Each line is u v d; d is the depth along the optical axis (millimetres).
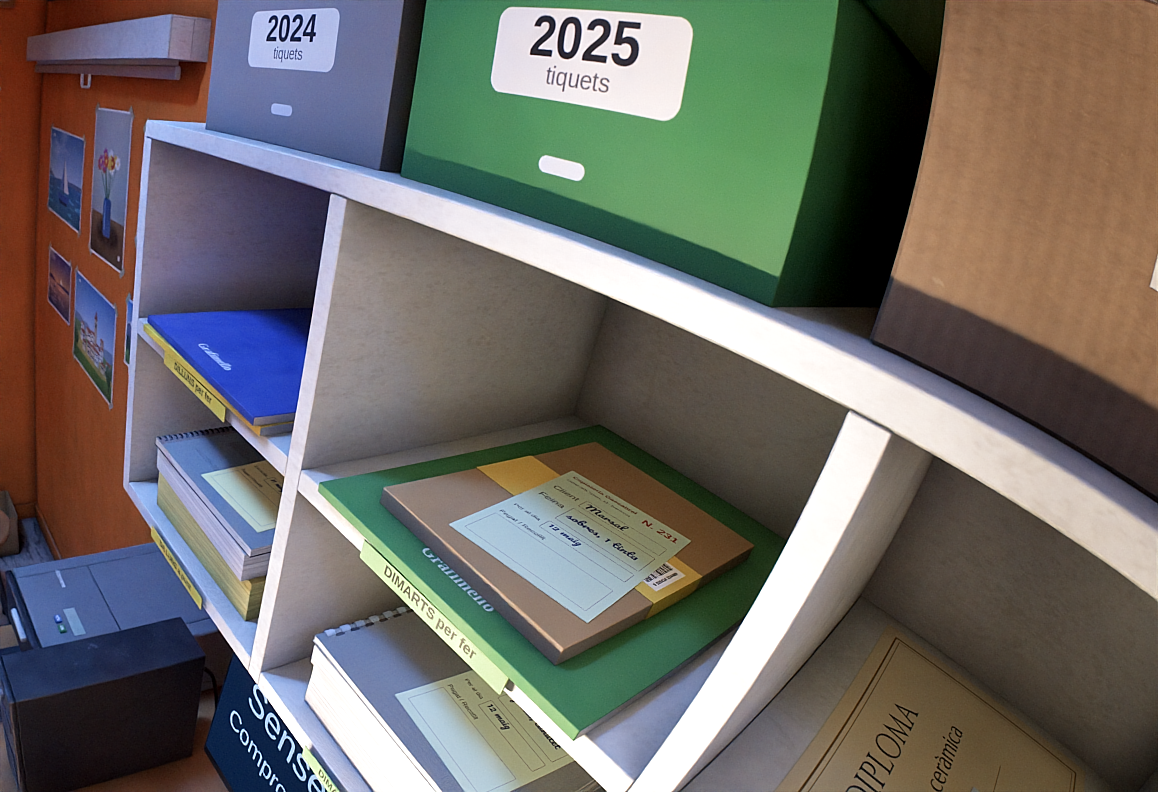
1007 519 281
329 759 504
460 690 478
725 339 220
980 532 300
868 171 223
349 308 455
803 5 181
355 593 597
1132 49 79
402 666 499
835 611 297
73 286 2240
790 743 270
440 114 373
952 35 143
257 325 724
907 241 178
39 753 961
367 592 604
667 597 357
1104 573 208
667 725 290
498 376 556
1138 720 160
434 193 354
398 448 537
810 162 194
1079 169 111
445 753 424
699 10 221
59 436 2624
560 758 418
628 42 256
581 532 412
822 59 180
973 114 144
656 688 314
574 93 289
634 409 574
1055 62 109
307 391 480
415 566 392
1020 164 132
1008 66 127
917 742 253
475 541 397
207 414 855
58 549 2888
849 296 259
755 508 471
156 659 1000
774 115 203
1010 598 274
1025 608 263
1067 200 118
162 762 1101
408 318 482
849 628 351
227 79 572
